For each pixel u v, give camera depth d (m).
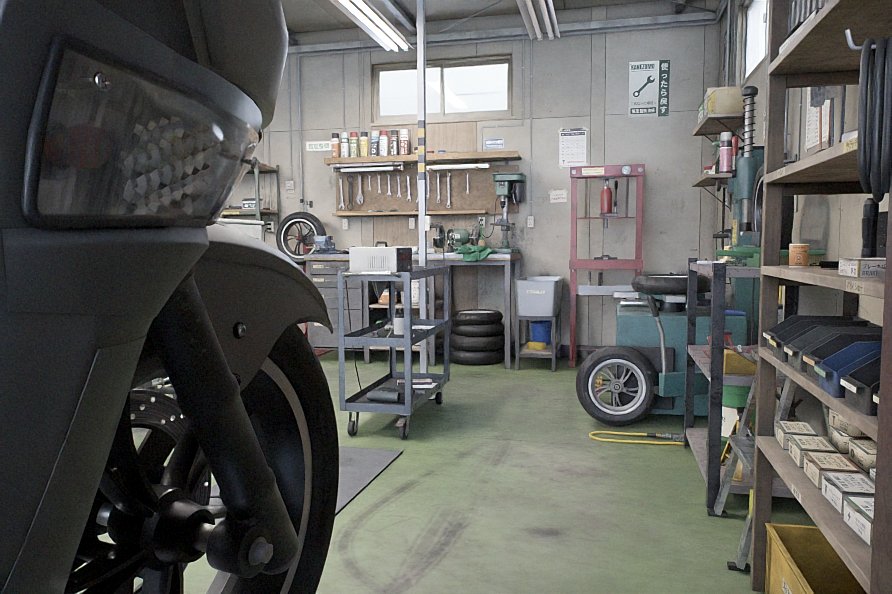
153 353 0.507
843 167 1.337
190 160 0.353
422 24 3.846
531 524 2.220
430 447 3.063
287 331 0.634
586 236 5.331
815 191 1.675
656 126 5.139
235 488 0.520
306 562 0.697
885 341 0.856
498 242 5.504
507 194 5.185
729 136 3.840
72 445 0.252
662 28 5.072
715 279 2.275
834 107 2.435
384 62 5.609
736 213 3.477
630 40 5.134
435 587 1.818
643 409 3.323
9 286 0.219
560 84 5.284
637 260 4.968
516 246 5.471
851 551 1.096
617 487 2.549
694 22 4.984
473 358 5.069
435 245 5.385
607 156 5.243
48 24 0.229
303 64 5.782
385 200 5.682
